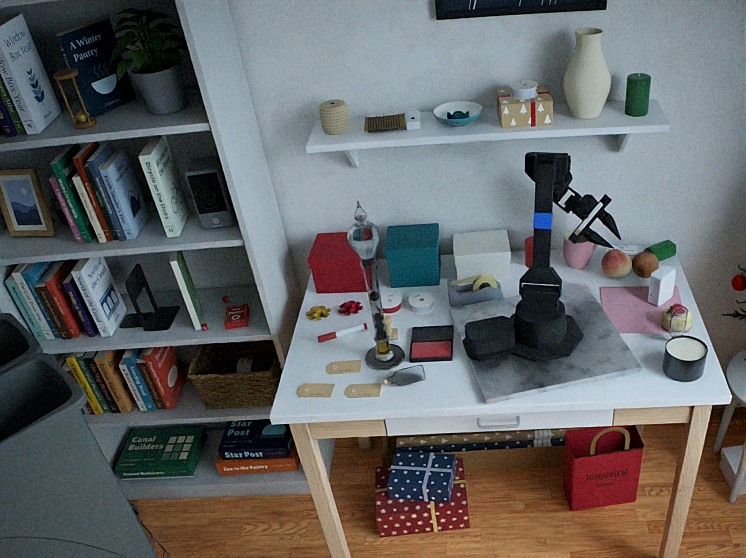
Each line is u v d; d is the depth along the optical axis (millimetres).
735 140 1977
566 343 1826
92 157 1762
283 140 1984
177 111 1719
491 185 2079
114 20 1729
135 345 2097
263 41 1801
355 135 1845
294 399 1781
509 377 1761
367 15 1761
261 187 1957
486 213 2141
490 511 2464
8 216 1943
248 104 1863
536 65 1845
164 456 2541
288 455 2491
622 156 2015
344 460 2678
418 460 2401
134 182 1910
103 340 2114
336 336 1939
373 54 1827
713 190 2082
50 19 1723
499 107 1811
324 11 1753
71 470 1715
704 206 2118
